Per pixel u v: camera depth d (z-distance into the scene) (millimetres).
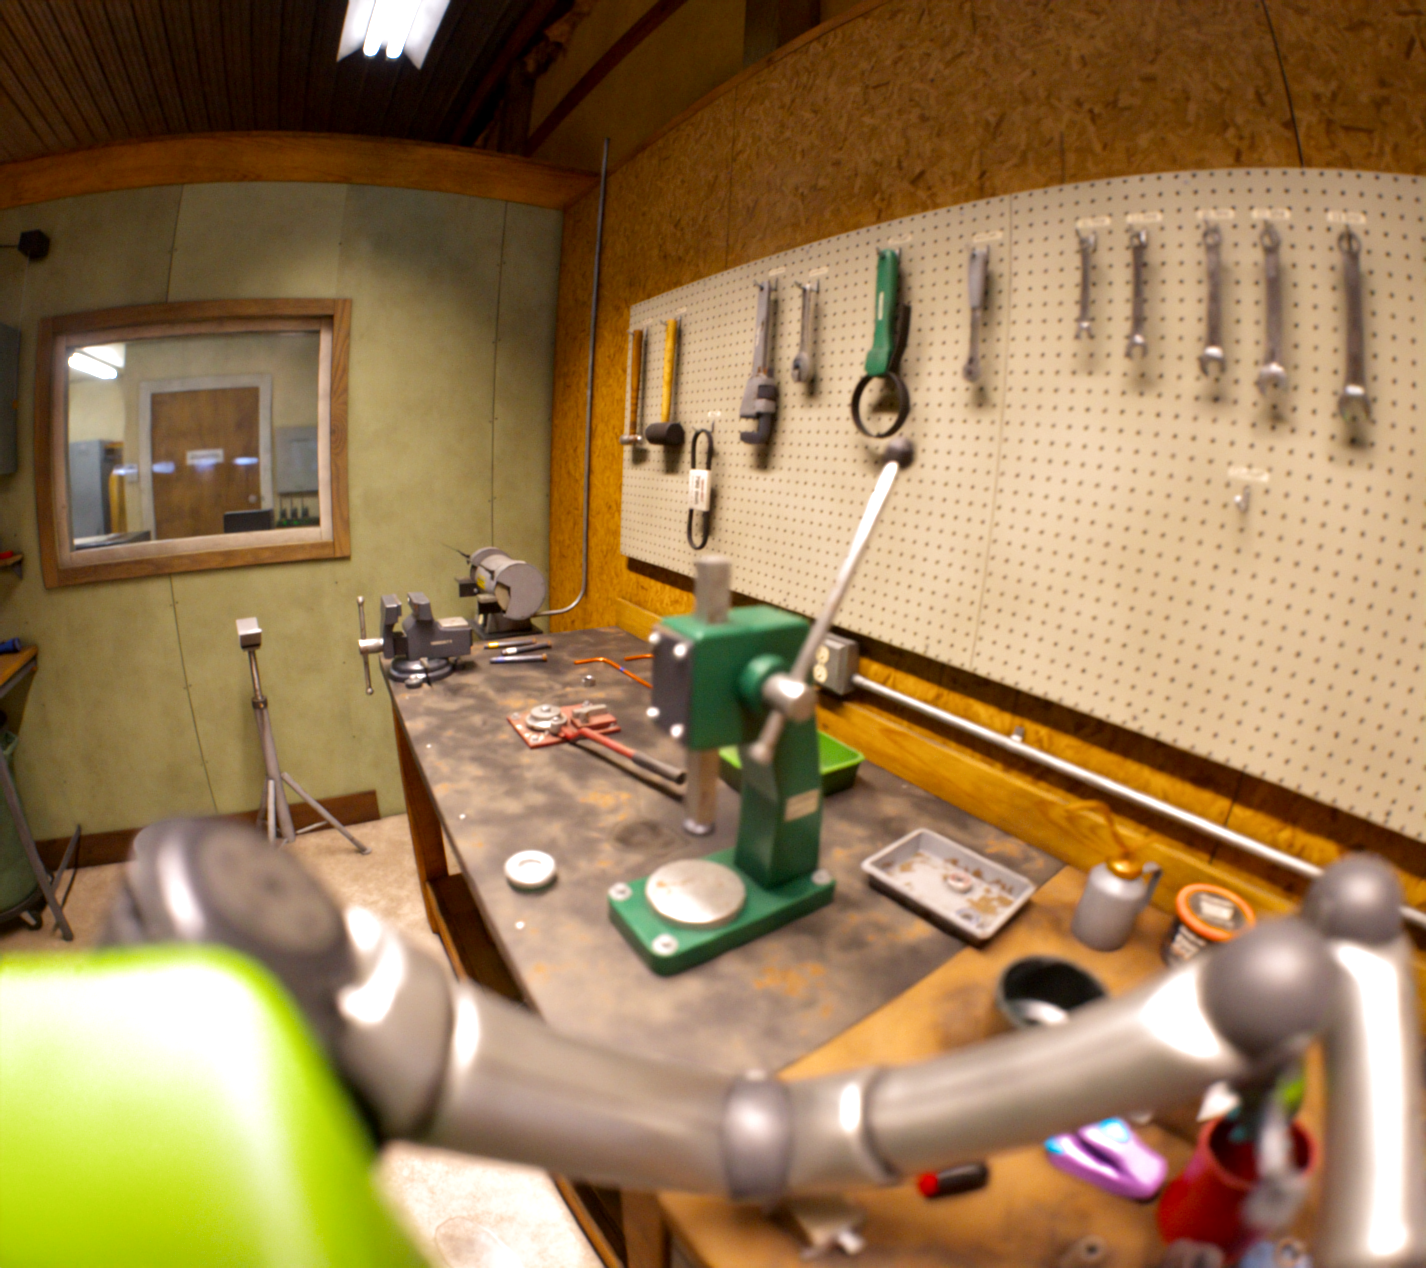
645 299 1690
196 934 151
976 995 597
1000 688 937
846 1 1066
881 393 1027
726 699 609
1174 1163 347
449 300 2007
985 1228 334
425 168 1789
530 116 2835
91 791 1608
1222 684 626
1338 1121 159
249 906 180
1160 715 699
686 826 670
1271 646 570
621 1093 270
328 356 1848
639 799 994
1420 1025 353
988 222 793
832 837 912
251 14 2011
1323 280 434
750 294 1271
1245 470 572
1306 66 343
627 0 1873
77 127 2529
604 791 1010
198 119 3086
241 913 174
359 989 208
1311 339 469
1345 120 337
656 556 1726
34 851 1177
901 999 598
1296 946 180
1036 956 486
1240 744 608
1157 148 570
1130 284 643
